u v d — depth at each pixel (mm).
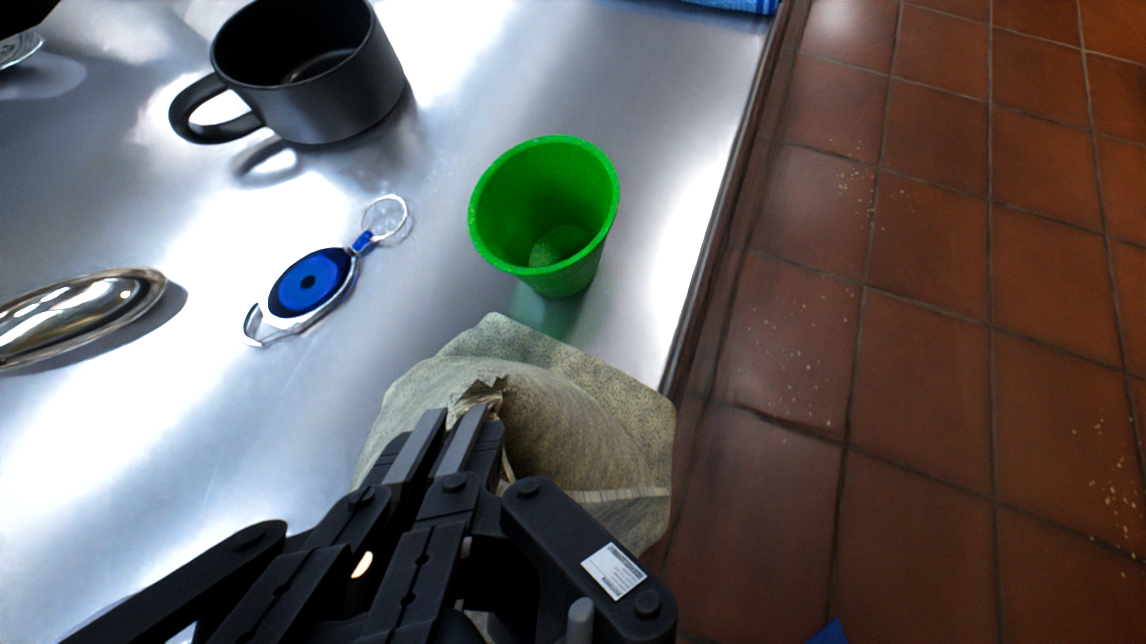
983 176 1483
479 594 162
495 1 609
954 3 1820
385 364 421
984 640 1015
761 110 1252
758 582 1017
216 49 454
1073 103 1645
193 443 393
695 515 1053
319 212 474
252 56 491
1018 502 1116
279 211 472
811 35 1687
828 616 1005
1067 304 1326
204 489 382
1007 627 1027
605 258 473
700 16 625
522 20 598
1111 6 1883
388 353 425
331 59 540
